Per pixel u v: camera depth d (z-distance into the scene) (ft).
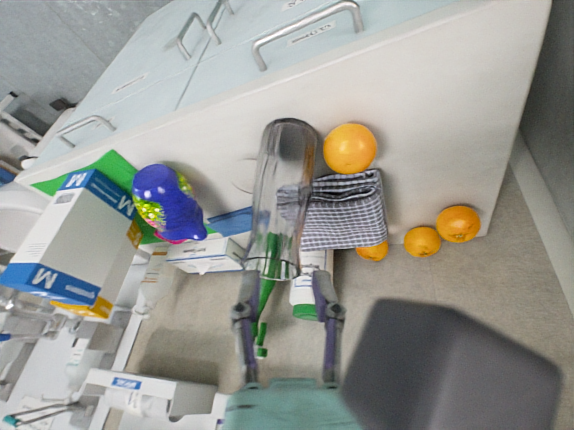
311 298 1.798
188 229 1.664
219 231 2.148
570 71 1.422
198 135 1.387
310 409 0.339
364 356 0.174
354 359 0.182
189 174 1.669
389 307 0.177
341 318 0.522
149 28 2.884
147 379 1.902
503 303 1.645
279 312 2.241
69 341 3.120
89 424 2.422
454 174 1.404
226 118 1.275
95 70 4.329
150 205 1.452
